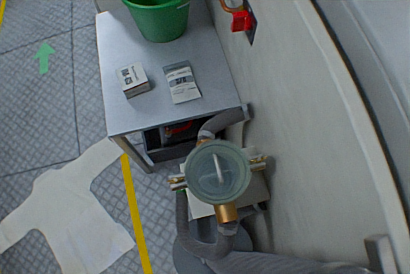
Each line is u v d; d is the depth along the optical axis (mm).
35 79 1605
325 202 436
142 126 839
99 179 1414
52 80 1600
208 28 953
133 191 1396
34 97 1566
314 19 361
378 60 331
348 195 358
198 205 768
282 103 531
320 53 348
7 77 1616
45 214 1346
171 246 1314
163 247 1312
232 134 1150
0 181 1402
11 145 1470
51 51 1668
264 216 911
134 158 1116
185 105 860
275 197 731
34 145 1470
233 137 1144
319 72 364
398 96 309
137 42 935
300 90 438
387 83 323
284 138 566
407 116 301
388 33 322
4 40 1717
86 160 1440
